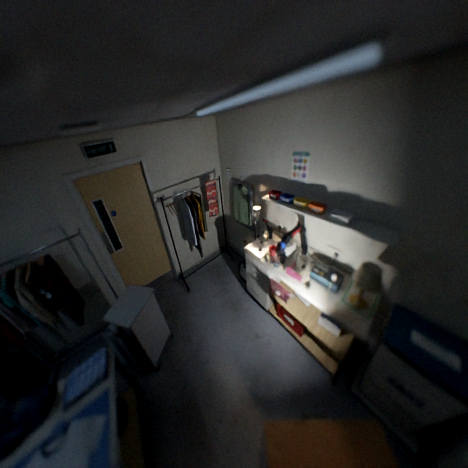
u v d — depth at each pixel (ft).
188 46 1.391
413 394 3.631
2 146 4.675
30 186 5.318
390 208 3.979
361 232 4.139
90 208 6.798
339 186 4.855
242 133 7.667
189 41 1.314
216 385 5.822
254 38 1.428
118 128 6.421
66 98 2.016
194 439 4.783
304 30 1.402
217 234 11.819
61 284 6.016
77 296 6.813
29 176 5.238
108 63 1.408
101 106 2.709
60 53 1.121
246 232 10.136
